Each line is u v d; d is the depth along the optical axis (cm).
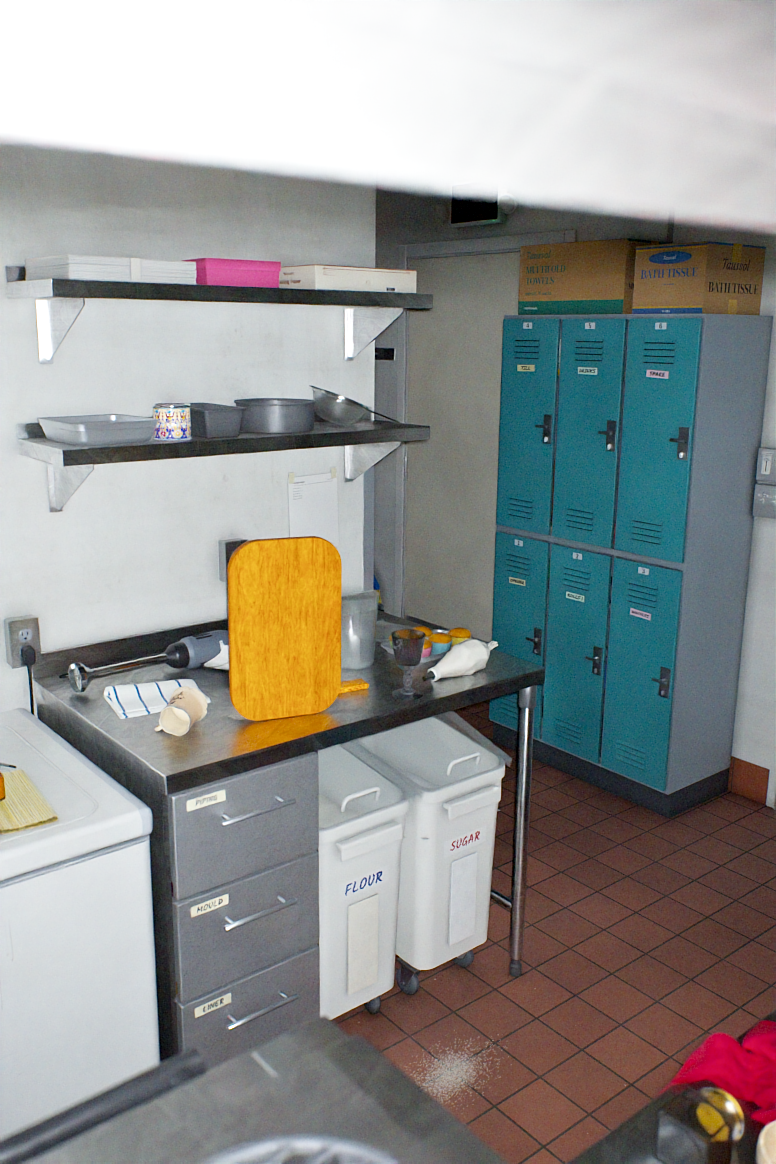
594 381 367.9
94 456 220.3
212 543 273.9
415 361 505.9
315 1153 60.0
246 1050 219.9
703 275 333.1
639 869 337.6
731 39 23.0
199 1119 64.8
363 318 282.6
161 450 230.0
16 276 228.5
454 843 259.1
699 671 367.9
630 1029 259.8
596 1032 258.6
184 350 258.2
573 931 302.2
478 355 471.0
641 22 21.8
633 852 348.7
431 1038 255.7
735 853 348.8
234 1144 62.9
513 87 24.5
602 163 27.0
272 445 248.3
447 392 490.8
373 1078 68.6
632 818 373.2
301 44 20.7
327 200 276.6
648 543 359.1
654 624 362.0
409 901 261.7
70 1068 189.4
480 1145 63.0
